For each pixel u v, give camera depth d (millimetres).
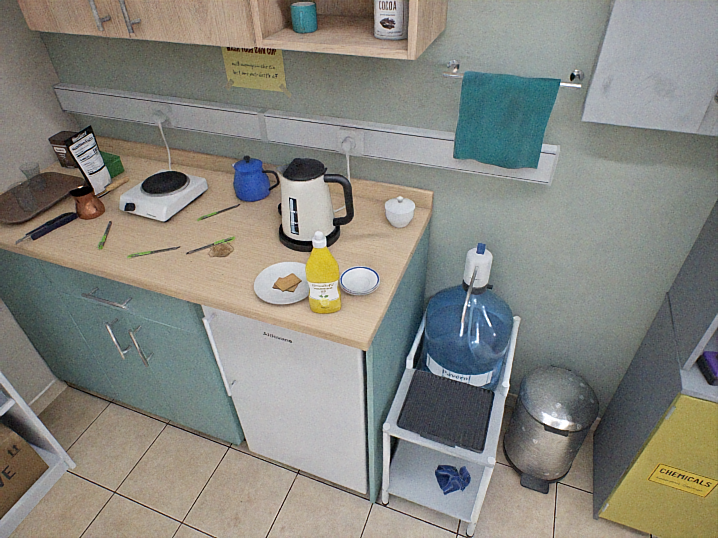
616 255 1387
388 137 1381
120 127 1815
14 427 1739
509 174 1314
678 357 1189
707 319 1078
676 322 1258
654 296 1422
